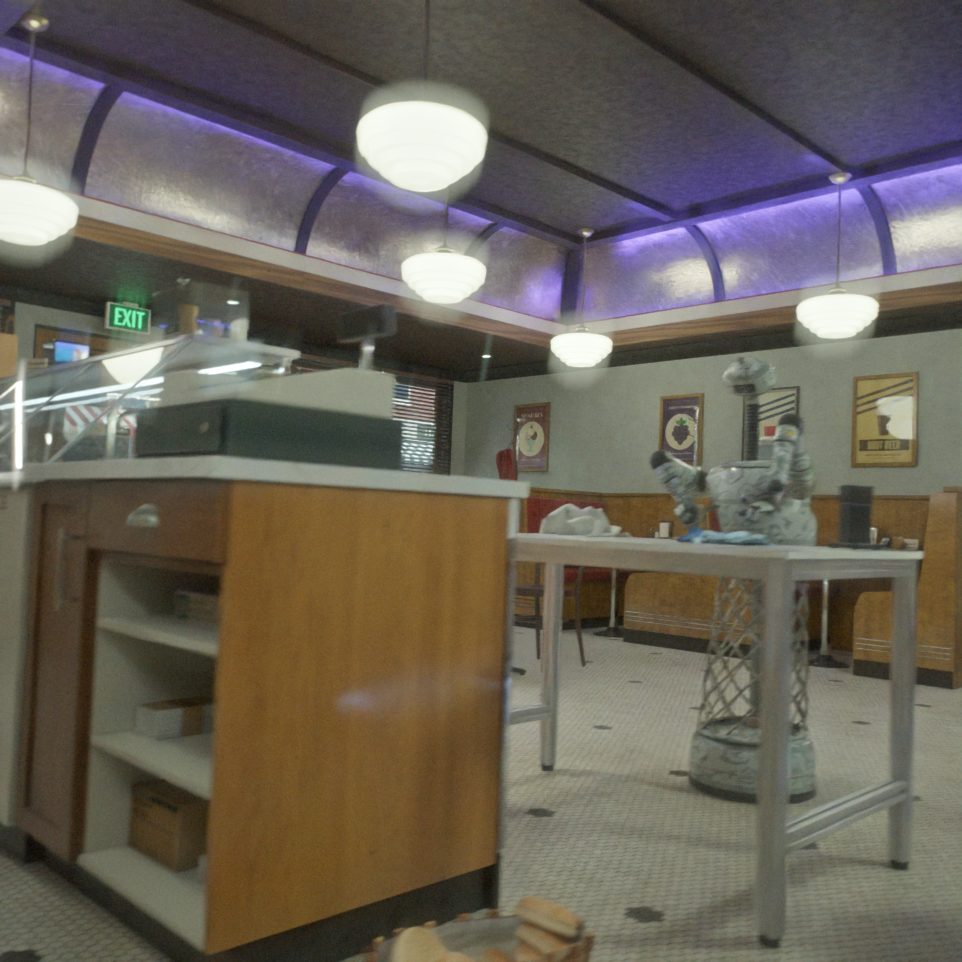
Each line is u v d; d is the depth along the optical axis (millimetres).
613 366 8487
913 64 4582
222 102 5310
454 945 1672
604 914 2033
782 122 5286
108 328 6994
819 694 4946
